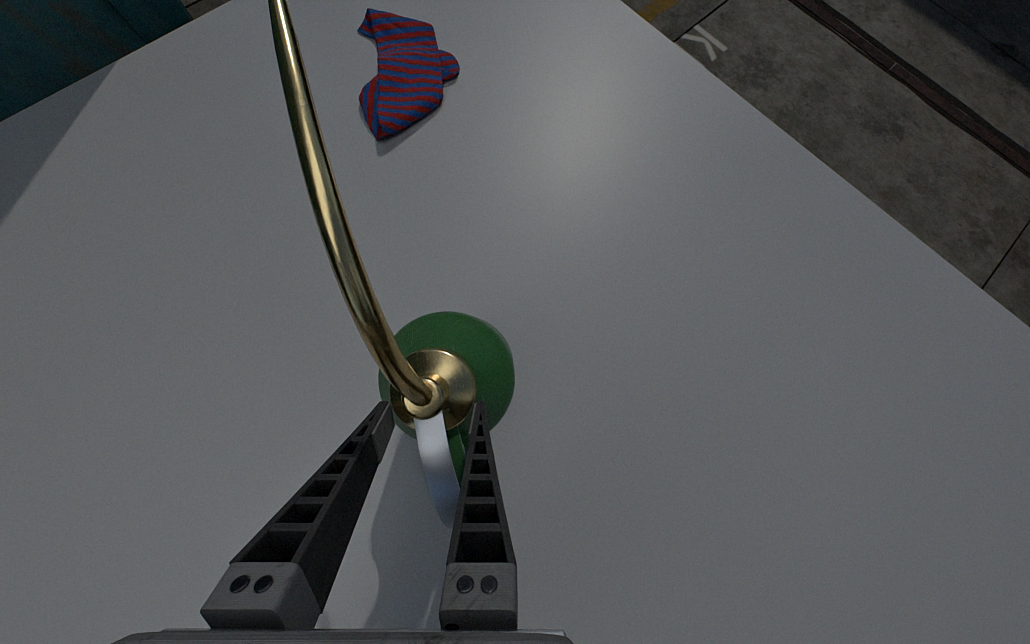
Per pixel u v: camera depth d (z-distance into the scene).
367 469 0.157
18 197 0.356
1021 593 0.330
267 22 0.427
